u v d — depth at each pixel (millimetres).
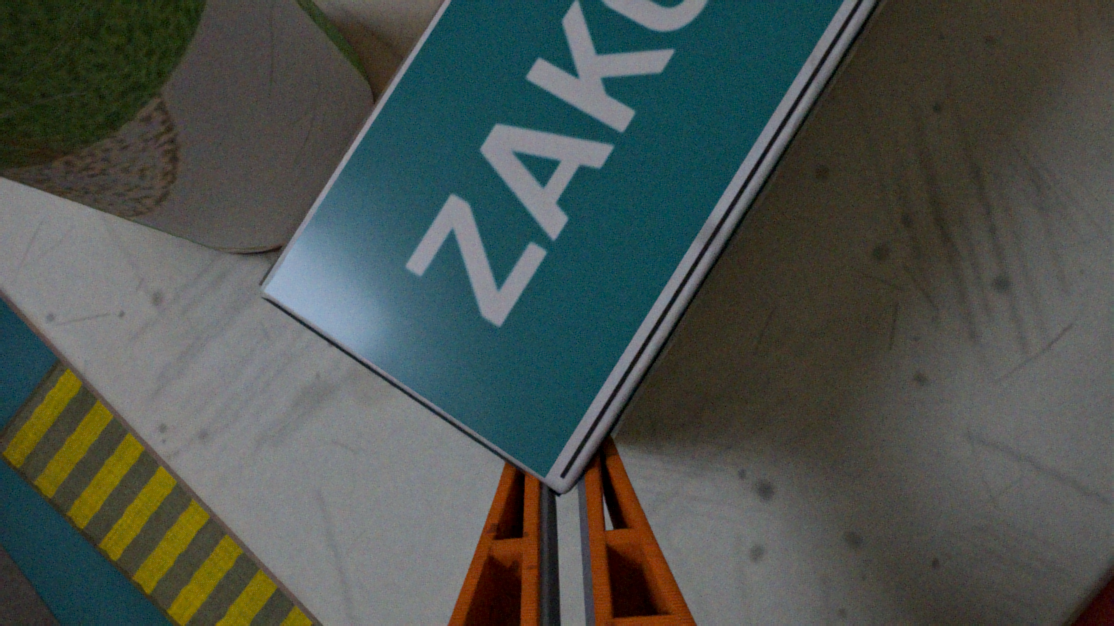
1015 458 190
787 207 204
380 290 100
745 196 96
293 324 218
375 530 209
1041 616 186
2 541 533
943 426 193
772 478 197
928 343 196
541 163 99
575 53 100
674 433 201
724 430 200
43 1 108
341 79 195
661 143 98
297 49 170
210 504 216
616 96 99
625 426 203
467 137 101
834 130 205
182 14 132
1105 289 192
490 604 87
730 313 203
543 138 100
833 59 97
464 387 97
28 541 531
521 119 100
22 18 107
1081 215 194
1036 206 196
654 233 97
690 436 201
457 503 207
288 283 102
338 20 227
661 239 96
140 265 227
